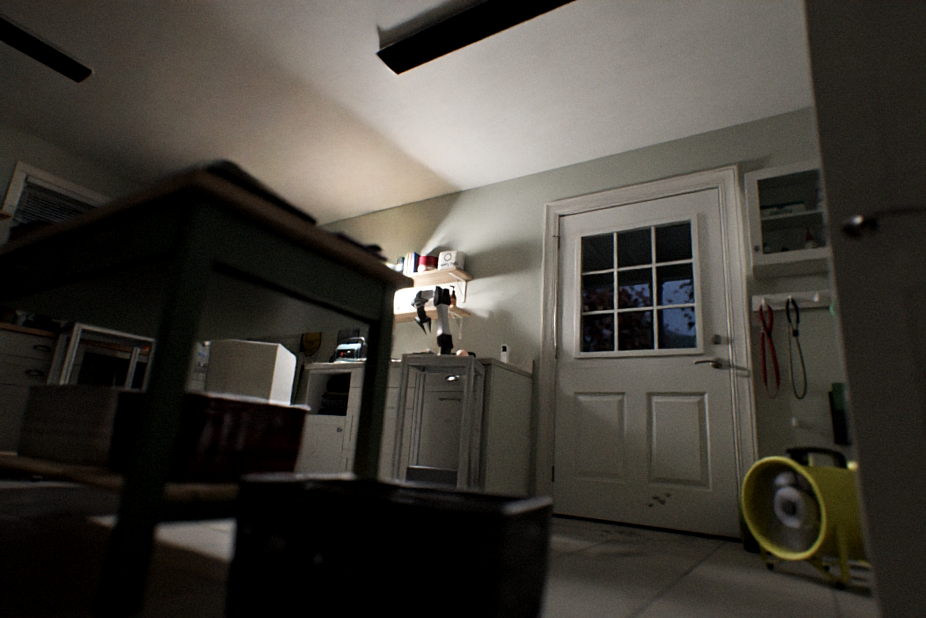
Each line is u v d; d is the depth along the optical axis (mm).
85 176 4290
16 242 1677
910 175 1234
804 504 1863
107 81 3308
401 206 4691
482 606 810
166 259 1207
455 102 3249
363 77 3089
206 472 1298
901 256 1200
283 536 979
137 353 3773
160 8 2702
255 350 3017
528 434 3440
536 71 2933
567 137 3514
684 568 1861
